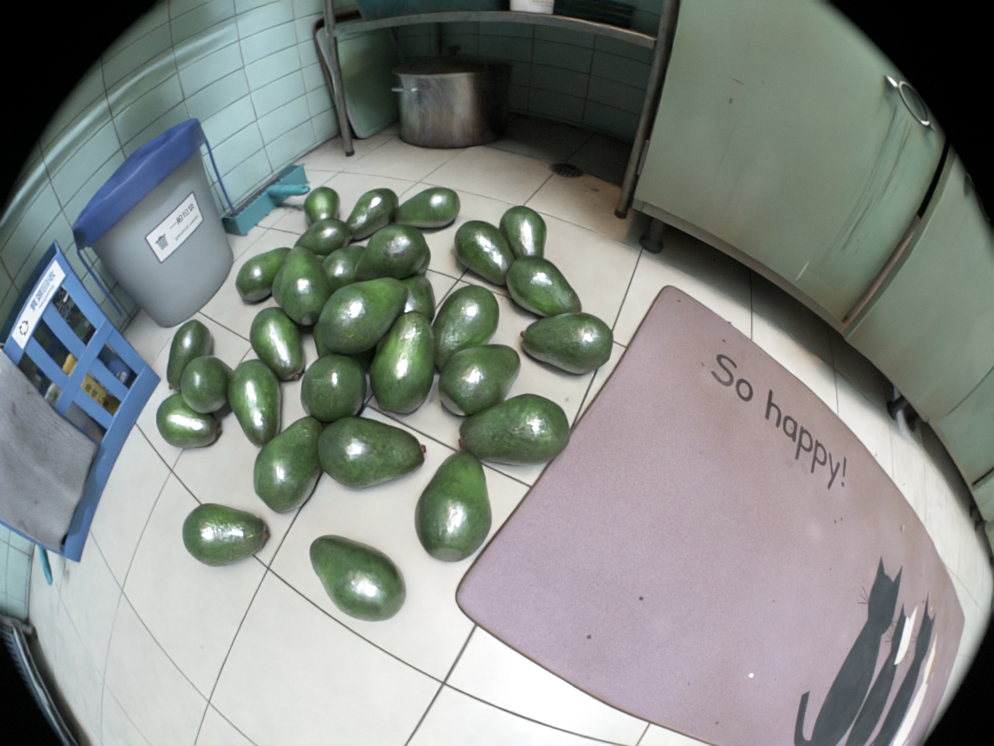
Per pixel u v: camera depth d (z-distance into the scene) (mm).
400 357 351
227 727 232
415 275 429
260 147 567
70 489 246
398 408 368
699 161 327
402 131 667
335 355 334
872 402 442
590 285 491
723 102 241
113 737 141
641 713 268
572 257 515
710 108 258
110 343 295
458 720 272
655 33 428
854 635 269
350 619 310
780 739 224
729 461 383
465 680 291
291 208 583
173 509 338
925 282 184
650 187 397
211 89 338
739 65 185
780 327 489
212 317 464
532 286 413
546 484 370
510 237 467
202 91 322
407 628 311
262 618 300
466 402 352
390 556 339
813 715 228
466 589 325
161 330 459
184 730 211
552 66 632
